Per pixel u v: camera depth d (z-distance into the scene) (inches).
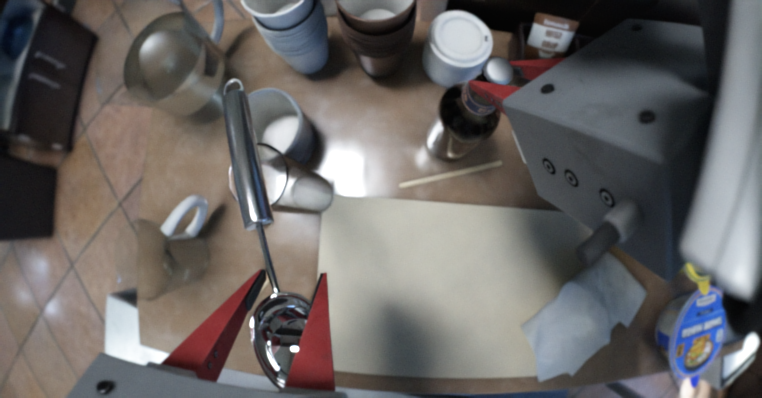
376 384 18.41
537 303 18.37
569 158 5.31
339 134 19.28
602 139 4.23
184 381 4.03
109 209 53.61
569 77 5.76
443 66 17.09
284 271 18.87
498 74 9.71
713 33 2.84
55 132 48.19
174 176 19.30
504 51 19.46
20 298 52.81
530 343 17.52
